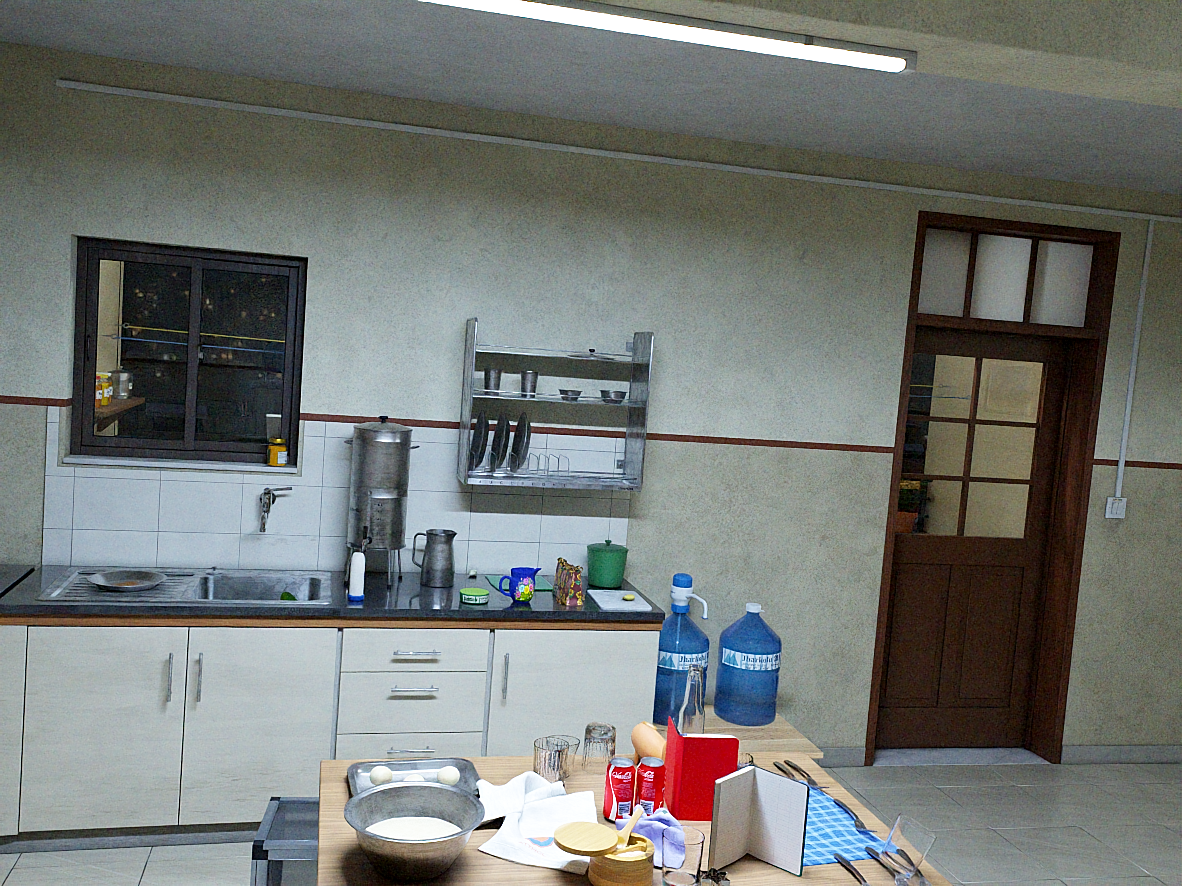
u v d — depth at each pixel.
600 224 4.388
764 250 4.567
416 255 4.226
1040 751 5.240
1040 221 4.862
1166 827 4.528
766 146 4.523
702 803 2.252
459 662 3.839
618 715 4.003
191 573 4.046
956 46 2.117
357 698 3.765
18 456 3.963
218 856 3.651
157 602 3.597
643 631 3.994
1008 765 5.090
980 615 5.216
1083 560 5.094
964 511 5.141
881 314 4.724
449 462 4.330
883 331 4.735
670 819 2.110
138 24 3.442
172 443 4.185
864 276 4.687
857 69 3.310
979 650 5.233
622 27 2.026
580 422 4.451
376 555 4.298
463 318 4.294
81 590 3.700
